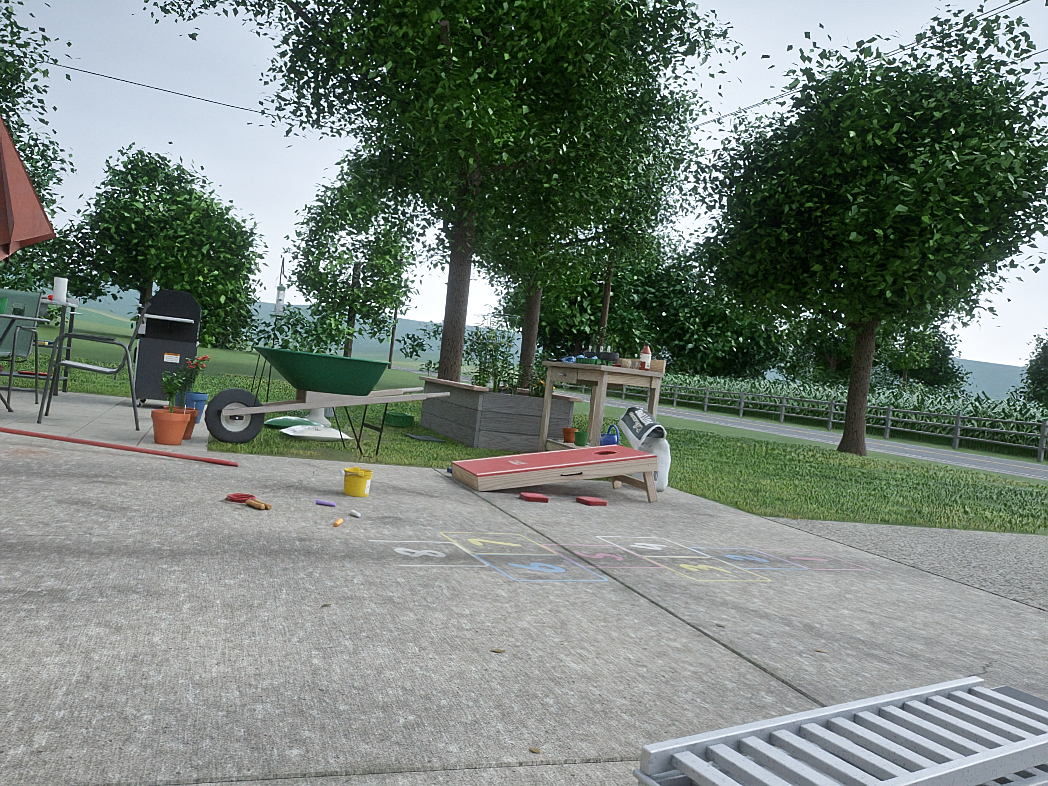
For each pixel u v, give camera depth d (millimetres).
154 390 7919
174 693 1723
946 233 12735
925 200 13090
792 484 7964
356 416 9856
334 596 2535
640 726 1835
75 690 1685
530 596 2803
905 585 3768
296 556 2967
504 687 1966
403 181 19948
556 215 20741
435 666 2049
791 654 2505
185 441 5802
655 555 3758
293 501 4020
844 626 2911
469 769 1545
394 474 5387
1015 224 12786
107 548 2780
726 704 2030
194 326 7996
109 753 1453
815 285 15333
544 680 2043
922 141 14028
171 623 2134
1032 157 13328
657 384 6673
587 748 1693
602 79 16638
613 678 2115
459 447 7588
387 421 9312
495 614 2547
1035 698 2021
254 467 4969
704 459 9641
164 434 5488
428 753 1589
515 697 1914
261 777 1436
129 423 6501
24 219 5904
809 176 14526
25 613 2086
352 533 3458
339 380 5995
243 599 2401
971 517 6839
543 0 15644
